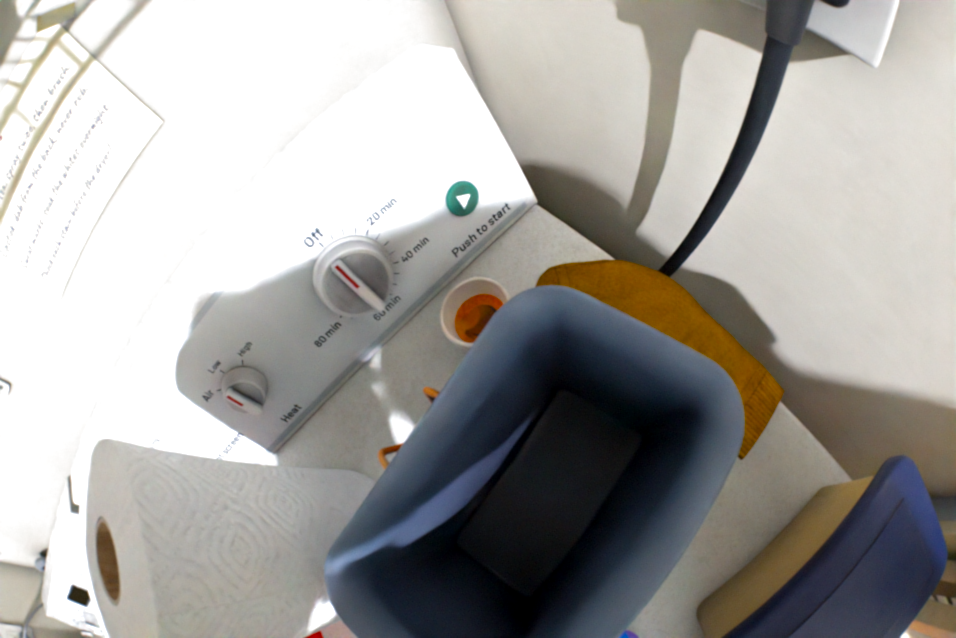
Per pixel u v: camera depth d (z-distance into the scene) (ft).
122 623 0.216
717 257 1.098
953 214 0.225
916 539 0.203
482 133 0.982
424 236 1.051
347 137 0.806
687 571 0.632
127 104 0.645
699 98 0.705
